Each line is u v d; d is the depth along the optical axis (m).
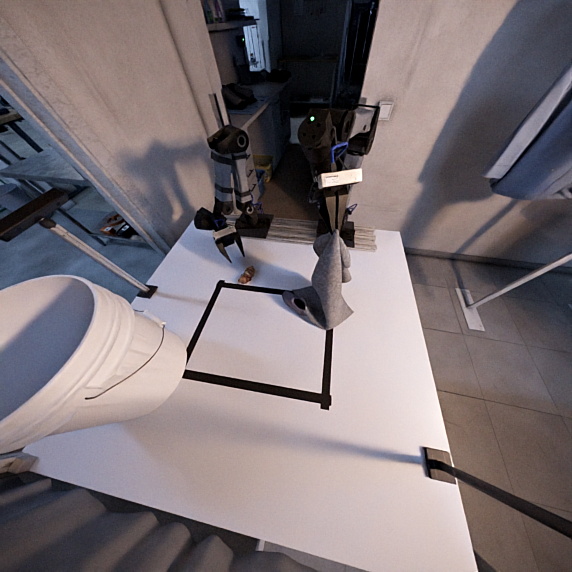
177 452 0.487
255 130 2.589
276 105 2.509
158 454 0.485
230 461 0.475
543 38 0.785
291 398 0.549
